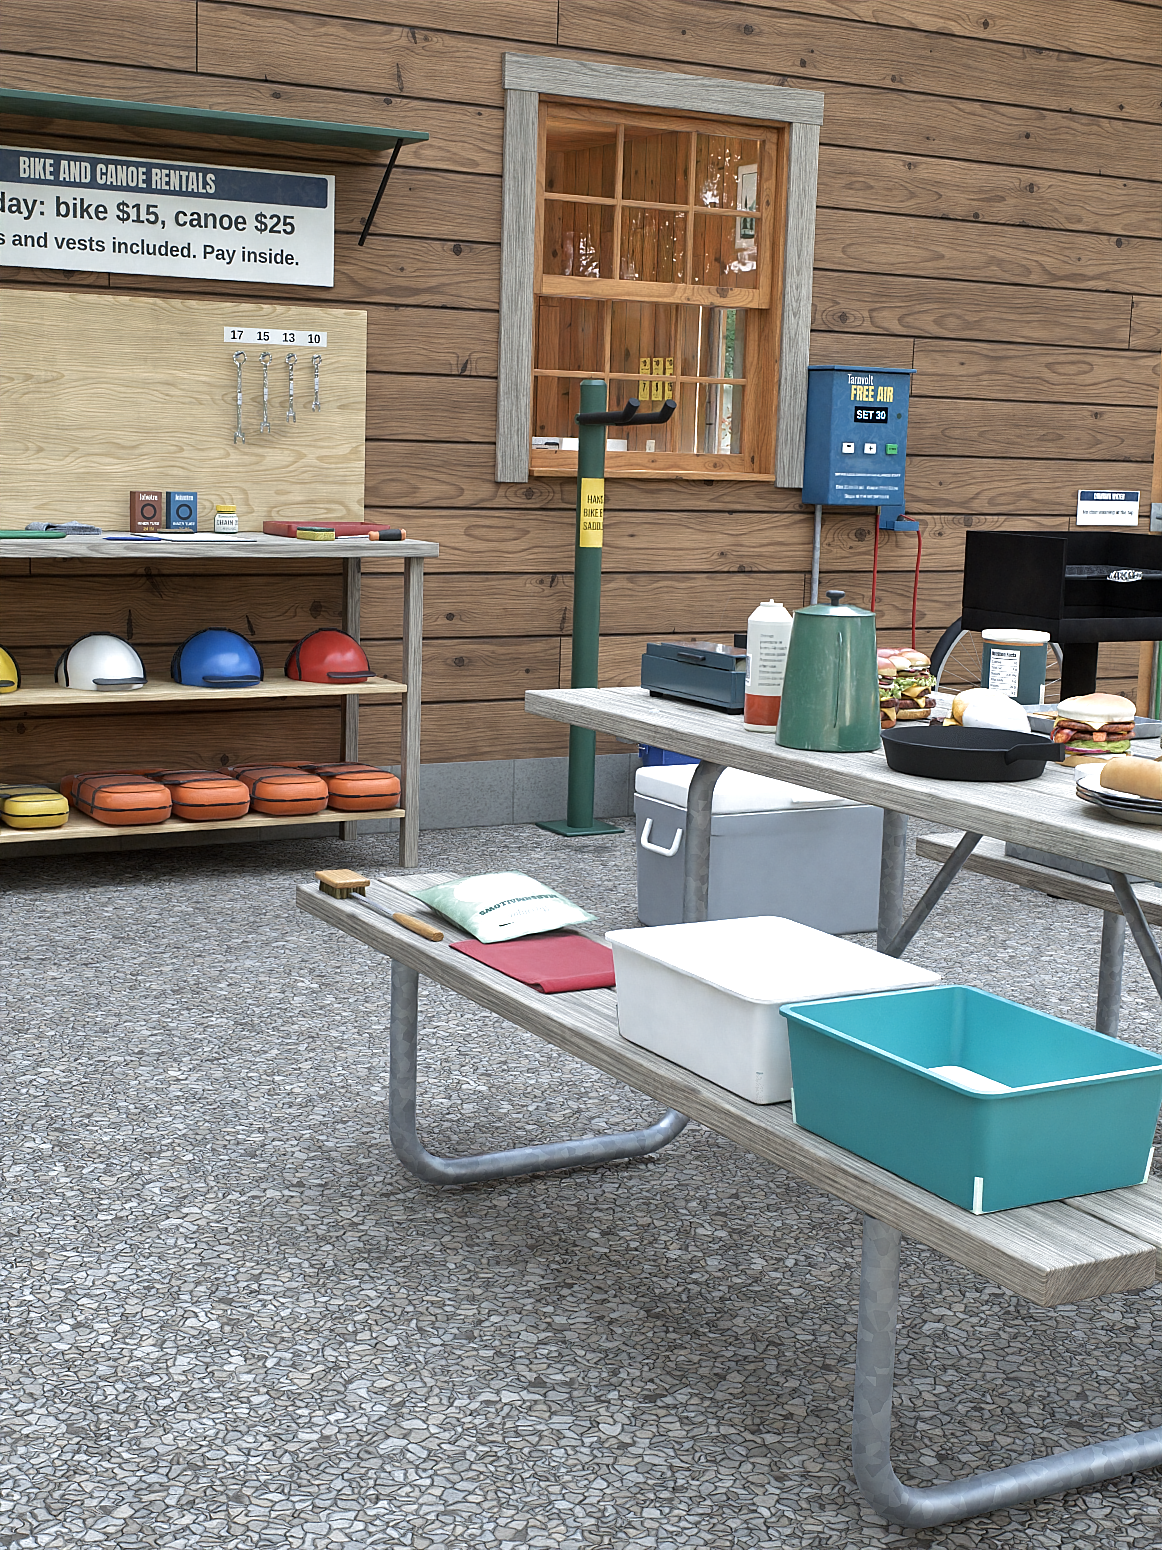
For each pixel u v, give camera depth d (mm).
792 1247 3228
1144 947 2934
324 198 6007
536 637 6563
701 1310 2984
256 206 5916
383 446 6225
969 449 7257
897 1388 2757
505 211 6278
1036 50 7141
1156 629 5578
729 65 6587
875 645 3108
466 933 3240
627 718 3410
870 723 3096
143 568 5935
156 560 5949
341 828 6286
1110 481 7580
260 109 5899
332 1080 3979
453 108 6172
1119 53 7311
